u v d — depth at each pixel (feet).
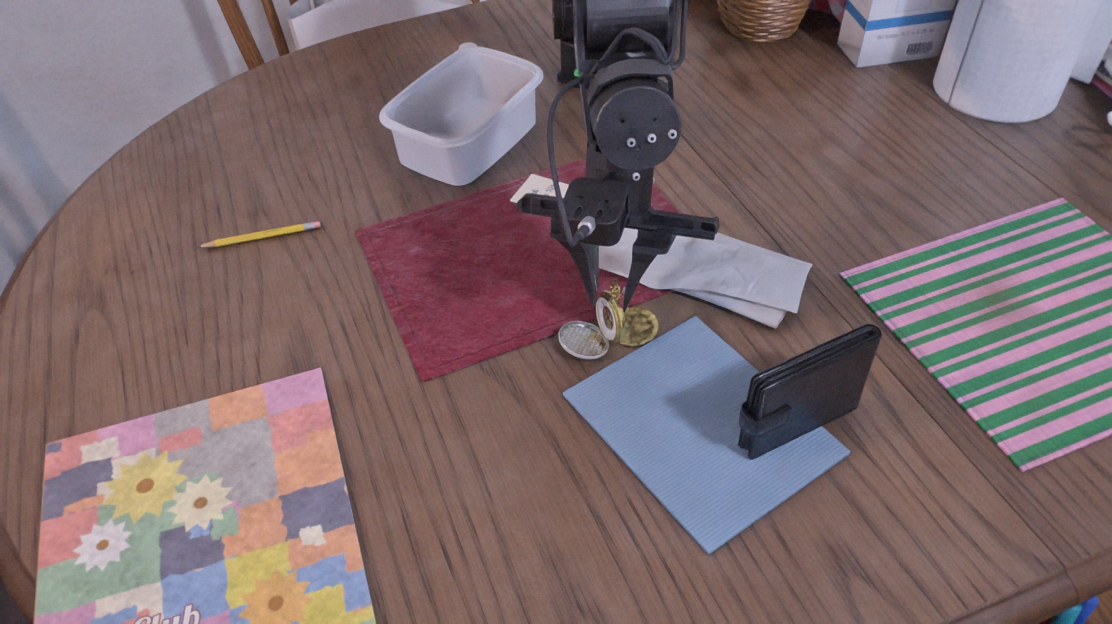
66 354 2.755
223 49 5.389
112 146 5.540
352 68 3.840
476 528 2.264
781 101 3.509
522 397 2.549
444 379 2.609
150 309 2.874
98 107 5.343
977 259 2.829
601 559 2.187
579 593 2.129
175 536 2.277
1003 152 3.218
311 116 3.599
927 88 3.521
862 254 2.887
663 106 2.058
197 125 3.595
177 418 2.542
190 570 2.208
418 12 4.573
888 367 2.560
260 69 3.872
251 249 3.053
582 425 2.470
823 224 2.997
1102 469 2.293
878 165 3.201
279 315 2.826
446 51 3.899
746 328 2.689
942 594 2.082
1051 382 2.479
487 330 2.727
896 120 3.384
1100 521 2.192
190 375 2.670
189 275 2.977
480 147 3.192
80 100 5.275
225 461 2.431
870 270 2.819
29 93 5.139
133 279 2.977
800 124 3.397
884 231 2.958
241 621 2.109
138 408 2.591
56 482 2.411
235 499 2.345
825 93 3.532
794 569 2.144
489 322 2.750
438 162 3.183
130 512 2.333
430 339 2.713
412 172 3.308
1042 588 2.096
